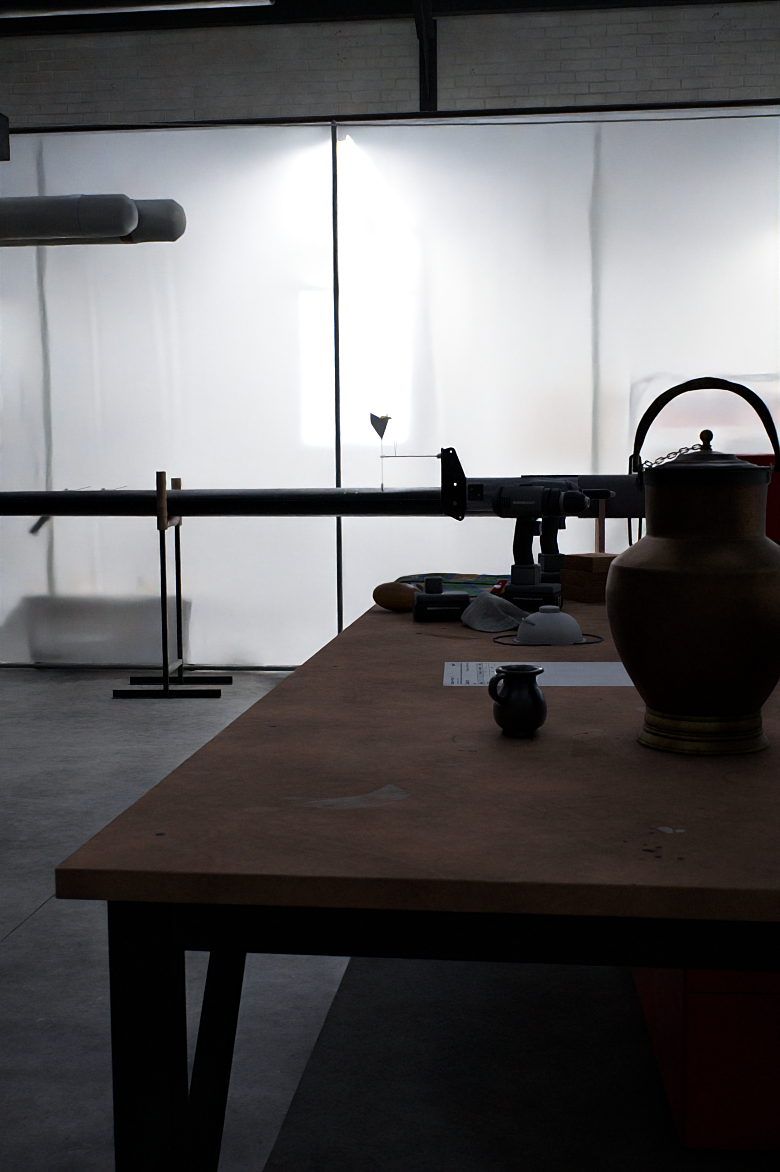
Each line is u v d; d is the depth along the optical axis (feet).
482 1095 5.919
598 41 34.011
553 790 4.137
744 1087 5.400
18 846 14.119
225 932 3.467
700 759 4.538
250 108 35.200
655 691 4.647
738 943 3.312
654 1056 6.287
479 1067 6.189
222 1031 4.273
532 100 34.337
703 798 4.027
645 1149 5.449
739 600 4.423
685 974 5.376
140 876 3.372
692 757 4.569
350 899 3.313
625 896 3.231
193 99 35.353
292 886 3.328
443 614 8.306
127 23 35.011
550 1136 5.559
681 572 4.461
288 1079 8.795
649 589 4.519
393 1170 5.305
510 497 8.820
